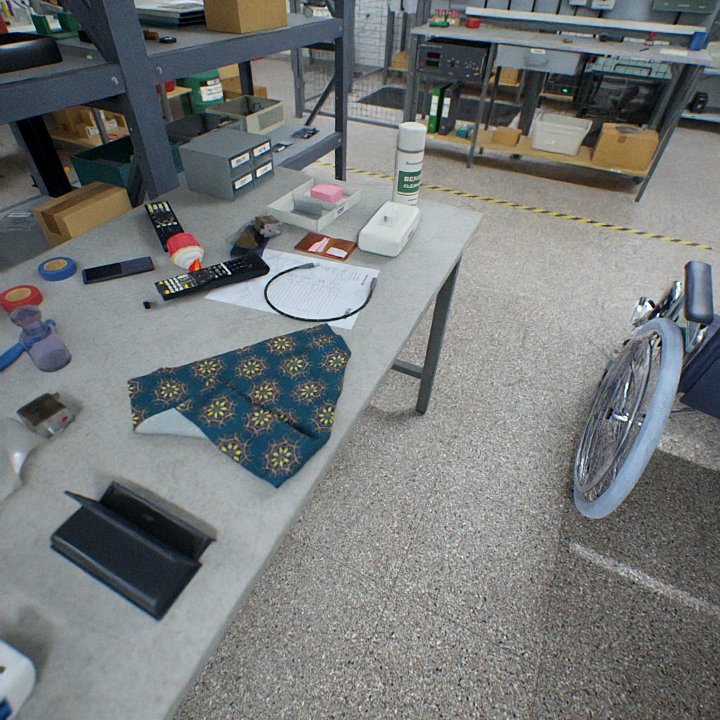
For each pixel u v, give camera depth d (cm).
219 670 105.9
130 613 44.9
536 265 247.2
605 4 285.7
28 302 79.2
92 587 46.5
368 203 117.5
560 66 286.9
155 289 85.9
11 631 43.4
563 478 147.7
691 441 160.8
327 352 72.7
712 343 100.9
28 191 294.9
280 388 67.6
